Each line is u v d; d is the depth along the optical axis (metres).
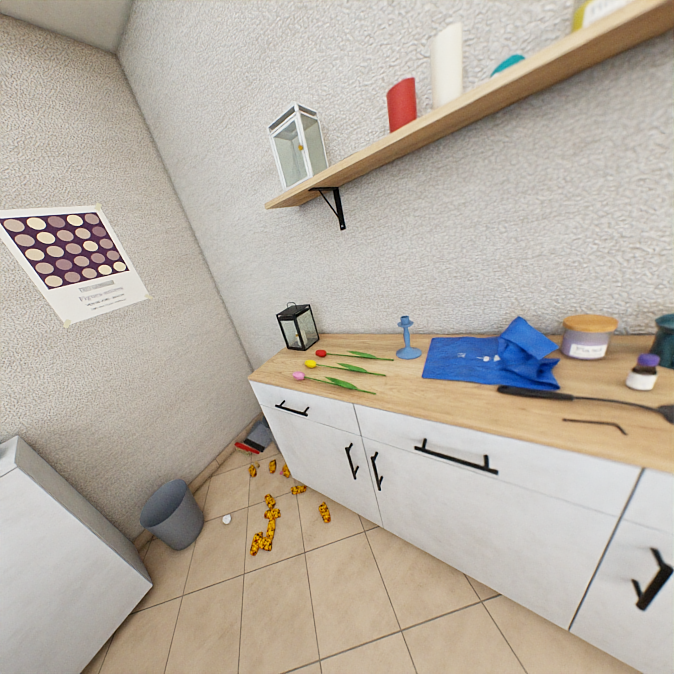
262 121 0.911
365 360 0.880
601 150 0.511
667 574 0.389
